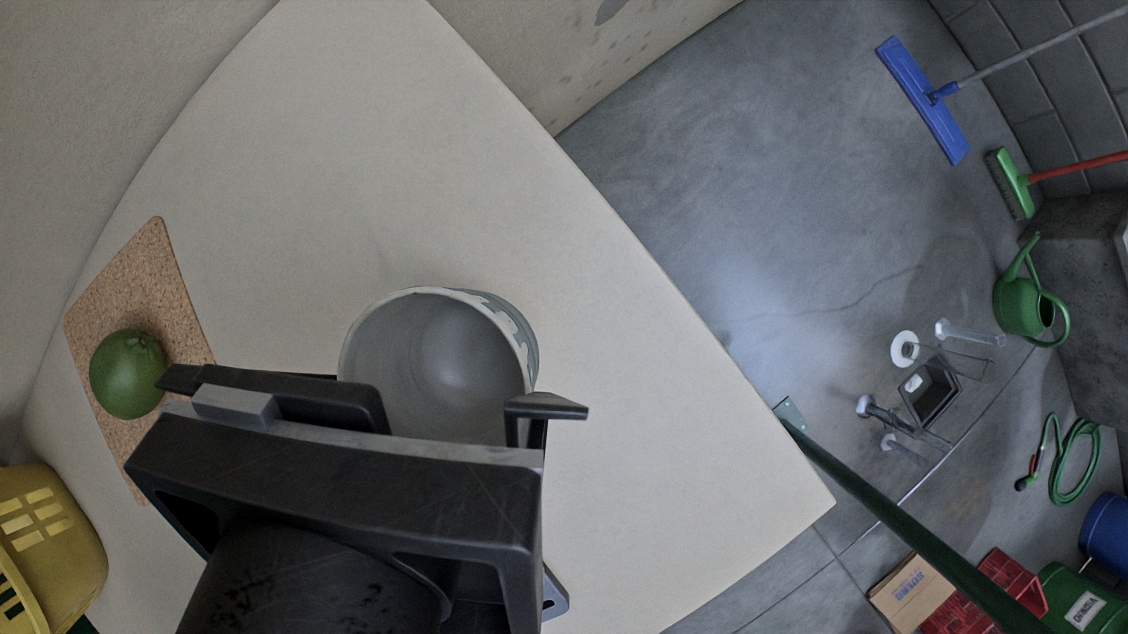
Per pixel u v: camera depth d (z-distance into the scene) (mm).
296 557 70
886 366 1173
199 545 91
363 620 68
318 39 250
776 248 1140
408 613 77
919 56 1084
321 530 75
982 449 1206
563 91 874
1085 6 599
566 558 284
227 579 63
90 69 163
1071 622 979
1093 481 1240
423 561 86
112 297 263
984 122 1102
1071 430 1203
